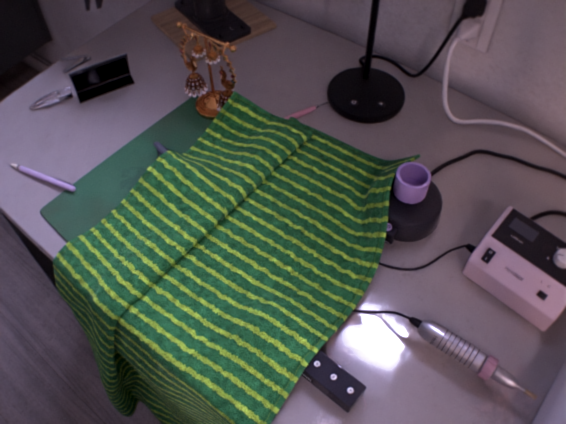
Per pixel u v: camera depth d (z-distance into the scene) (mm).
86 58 945
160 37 978
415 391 592
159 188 728
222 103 800
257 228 713
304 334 605
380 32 888
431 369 605
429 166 771
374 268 650
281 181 756
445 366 606
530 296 604
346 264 677
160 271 670
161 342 631
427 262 683
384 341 627
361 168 768
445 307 647
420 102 847
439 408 579
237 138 805
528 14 682
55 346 1454
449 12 769
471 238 700
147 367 667
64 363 1426
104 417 1340
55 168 804
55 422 1335
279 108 851
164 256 677
